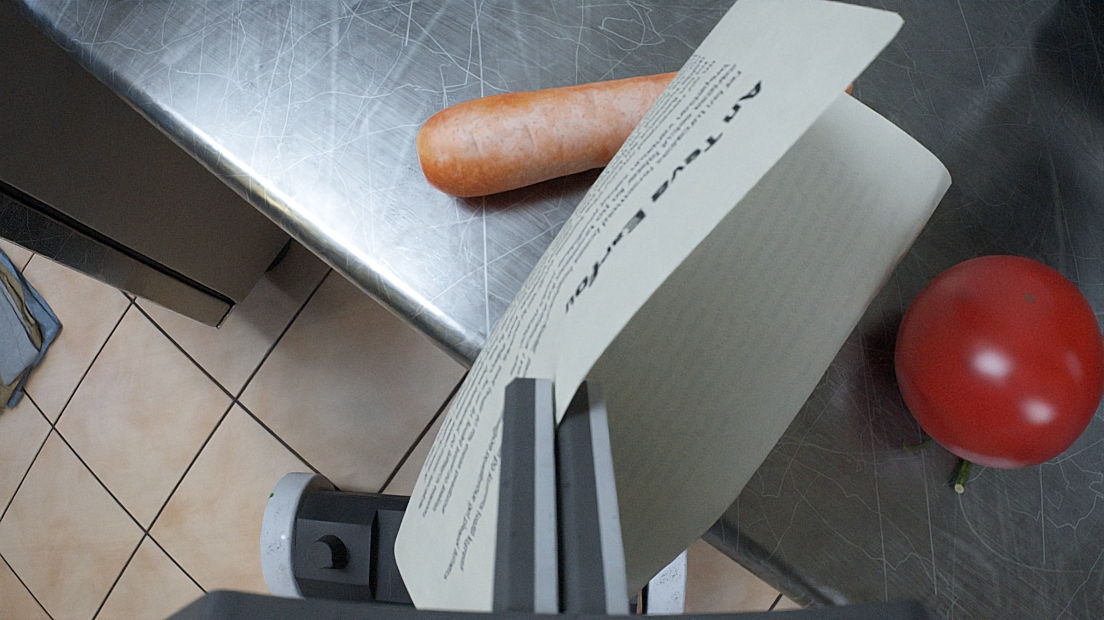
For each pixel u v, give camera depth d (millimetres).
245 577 1103
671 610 876
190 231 855
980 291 197
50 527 1143
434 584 216
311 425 1150
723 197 119
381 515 922
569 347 137
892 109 269
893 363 248
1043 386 177
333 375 1164
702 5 284
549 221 268
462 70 285
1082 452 234
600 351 124
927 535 234
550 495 112
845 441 244
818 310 227
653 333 243
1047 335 180
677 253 120
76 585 1116
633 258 133
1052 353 178
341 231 274
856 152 228
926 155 227
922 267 254
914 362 207
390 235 272
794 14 139
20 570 1129
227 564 1109
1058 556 226
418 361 1159
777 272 231
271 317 1194
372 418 1145
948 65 271
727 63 154
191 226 852
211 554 1114
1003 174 260
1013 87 267
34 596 1119
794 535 238
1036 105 265
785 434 246
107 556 1125
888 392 246
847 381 248
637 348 244
